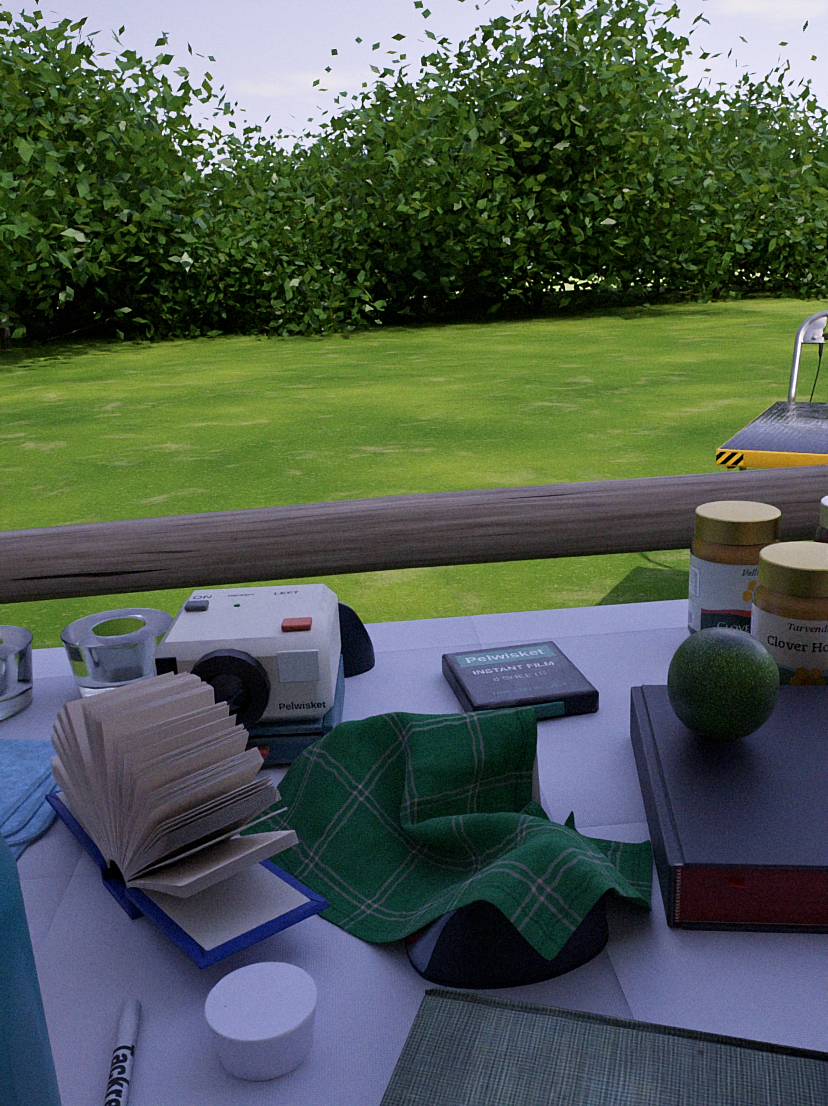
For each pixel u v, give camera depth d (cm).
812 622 69.4
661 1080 38.9
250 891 52.7
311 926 53.5
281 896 51.9
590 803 64.0
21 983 24.8
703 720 58.4
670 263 1631.4
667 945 50.8
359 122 1228.8
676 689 59.4
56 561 116.9
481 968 48.2
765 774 58.6
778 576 70.2
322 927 53.4
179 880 49.2
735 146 1259.6
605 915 51.4
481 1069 39.8
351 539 118.9
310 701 68.5
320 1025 46.6
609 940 51.4
